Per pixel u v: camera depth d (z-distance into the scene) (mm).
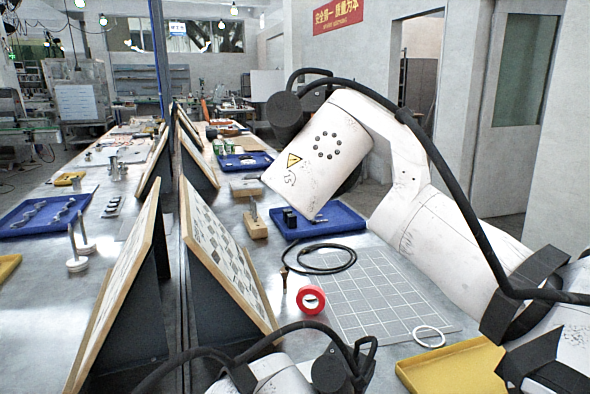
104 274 1076
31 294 981
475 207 3588
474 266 264
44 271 1096
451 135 3514
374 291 981
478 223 220
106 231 1379
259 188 1789
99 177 2134
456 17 3289
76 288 1006
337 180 331
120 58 10058
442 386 678
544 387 208
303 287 885
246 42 11084
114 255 1191
